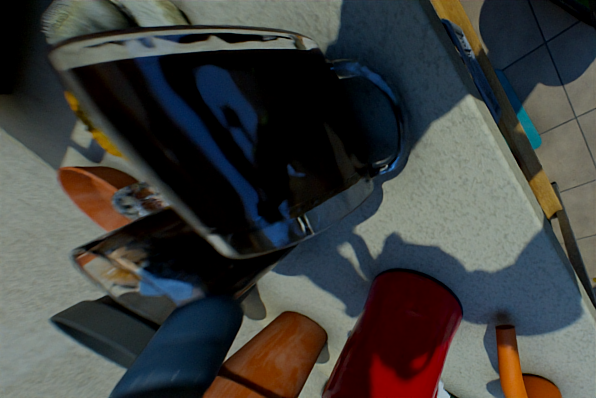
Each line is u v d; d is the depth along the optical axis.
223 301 0.067
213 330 0.061
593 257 1.228
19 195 0.267
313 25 0.130
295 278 0.276
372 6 0.119
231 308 0.067
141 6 0.129
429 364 0.174
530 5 0.779
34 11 0.168
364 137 0.158
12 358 0.232
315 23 0.129
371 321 0.185
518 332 0.229
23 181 0.272
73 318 0.190
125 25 0.129
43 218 0.273
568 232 0.761
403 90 0.136
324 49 0.135
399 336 0.174
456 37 0.530
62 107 0.216
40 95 0.214
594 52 0.803
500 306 0.215
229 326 0.065
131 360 0.249
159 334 0.057
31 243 0.262
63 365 0.251
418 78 0.131
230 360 0.264
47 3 0.162
